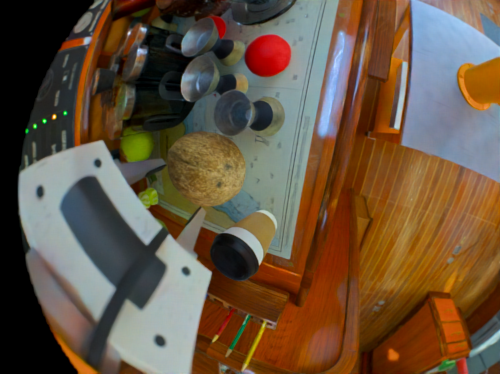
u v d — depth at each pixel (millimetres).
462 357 517
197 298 75
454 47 214
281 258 309
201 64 148
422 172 943
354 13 145
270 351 218
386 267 1233
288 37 178
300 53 185
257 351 213
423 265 1155
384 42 166
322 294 358
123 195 63
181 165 163
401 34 366
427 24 212
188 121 256
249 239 195
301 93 206
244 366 167
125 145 208
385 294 1335
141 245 52
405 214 1060
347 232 620
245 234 198
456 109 280
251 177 265
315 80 196
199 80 166
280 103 213
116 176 61
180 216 344
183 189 175
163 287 60
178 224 361
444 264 1109
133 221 63
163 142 286
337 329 278
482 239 950
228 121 173
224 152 181
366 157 1001
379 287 1318
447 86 267
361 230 822
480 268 1028
